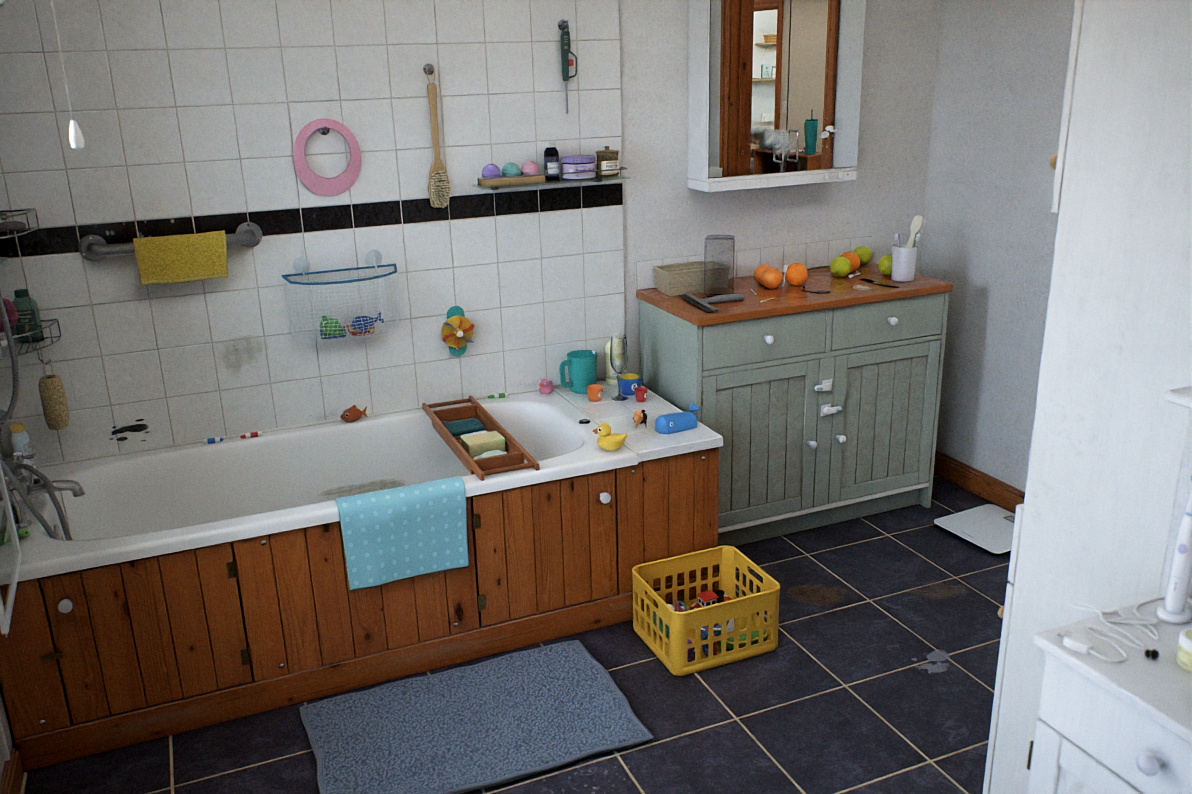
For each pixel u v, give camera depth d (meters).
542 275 3.386
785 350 3.323
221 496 3.099
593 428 3.121
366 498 2.647
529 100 3.198
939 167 3.833
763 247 3.704
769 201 3.659
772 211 3.676
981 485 3.851
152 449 3.046
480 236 3.262
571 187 3.336
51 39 2.656
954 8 3.643
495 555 2.841
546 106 3.225
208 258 2.885
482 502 2.778
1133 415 1.706
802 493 3.525
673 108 3.409
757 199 3.637
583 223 3.389
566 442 3.173
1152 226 1.621
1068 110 1.737
